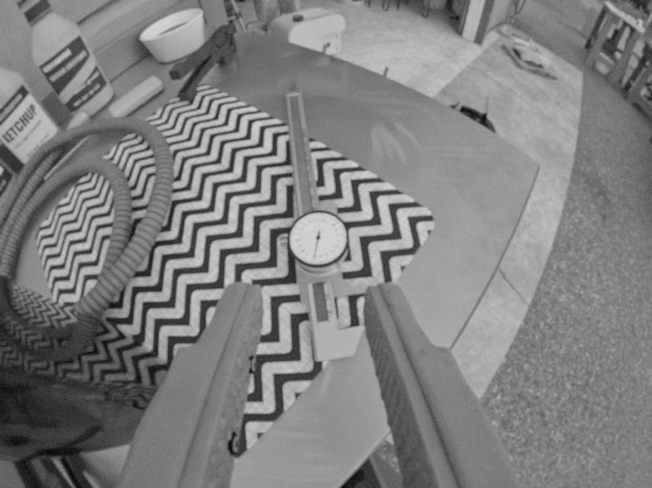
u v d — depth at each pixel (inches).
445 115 9.83
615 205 48.52
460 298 6.88
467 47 77.02
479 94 64.30
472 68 70.43
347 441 5.55
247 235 7.74
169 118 10.30
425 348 2.40
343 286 6.78
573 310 39.25
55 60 7.70
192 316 6.81
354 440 5.56
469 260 7.31
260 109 10.24
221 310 2.95
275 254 7.47
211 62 10.84
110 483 4.70
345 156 8.98
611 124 63.06
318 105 10.17
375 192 8.19
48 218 8.55
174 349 6.43
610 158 55.55
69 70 8.67
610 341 35.55
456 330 6.54
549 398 33.37
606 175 52.65
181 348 2.29
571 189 50.57
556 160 54.30
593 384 32.79
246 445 5.43
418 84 65.50
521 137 57.30
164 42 11.48
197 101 10.64
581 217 47.36
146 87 10.92
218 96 10.66
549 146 56.30
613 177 52.43
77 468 4.35
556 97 66.56
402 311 3.03
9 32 6.12
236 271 7.30
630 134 61.83
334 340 6.28
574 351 36.08
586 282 41.10
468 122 9.67
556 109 63.54
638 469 21.12
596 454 26.45
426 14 90.07
